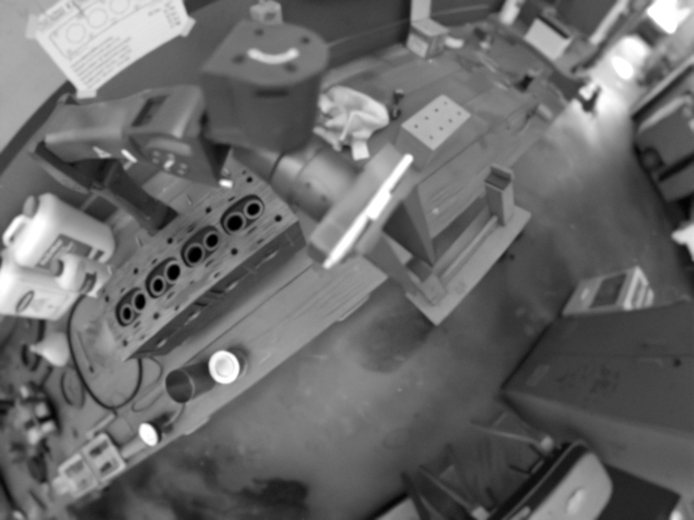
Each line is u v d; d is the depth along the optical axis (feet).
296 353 4.463
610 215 5.542
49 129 0.521
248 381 1.718
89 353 1.667
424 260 0.803
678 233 4.645
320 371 4.388
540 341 4.233
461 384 4.347
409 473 3.846
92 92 1.171
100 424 1.418
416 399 4.272
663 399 1.198
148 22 1.095
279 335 1.821
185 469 3.658
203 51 1.607
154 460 3.635
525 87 2.672
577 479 1.679
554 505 1.602
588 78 2.264
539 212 5.407
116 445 1.394
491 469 3.807
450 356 4.497
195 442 3.863
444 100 2.078
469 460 3.894
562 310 4.754
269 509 3.534
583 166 5.967
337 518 3.530
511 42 3.053
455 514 3.514
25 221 1.061
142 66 1.339
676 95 4.586
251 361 1.760
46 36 0.628
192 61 1.616
